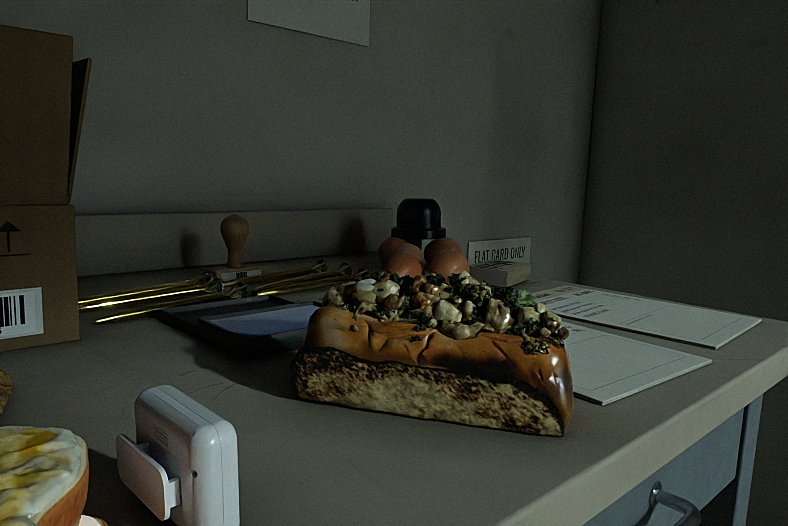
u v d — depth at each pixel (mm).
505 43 1171
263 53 819
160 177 746
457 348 316
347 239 939
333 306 345
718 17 1216
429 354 318
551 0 1255
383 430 314
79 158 680
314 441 299
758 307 1203
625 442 311
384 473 270
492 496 254
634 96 1351
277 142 853
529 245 1316
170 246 746
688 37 1260
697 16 1244
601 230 1432
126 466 229
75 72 450
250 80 811
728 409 413
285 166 867
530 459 289
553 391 307
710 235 1258
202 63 763
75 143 436
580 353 454
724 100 1219
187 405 221
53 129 407
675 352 467
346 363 335
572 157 1394
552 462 287
